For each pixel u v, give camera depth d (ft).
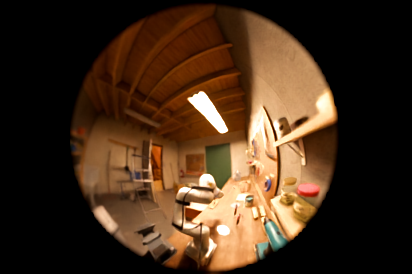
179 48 0.971
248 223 0.510
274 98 0.721
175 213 0.522
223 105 4.825
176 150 11.909
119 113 3.073
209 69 2.218
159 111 4.030
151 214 1.787
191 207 2.686
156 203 3.476
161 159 8.819
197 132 8.220
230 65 1.854
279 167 0.816
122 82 1.057
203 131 8.291
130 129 5.048
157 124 5.401
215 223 0.820
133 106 3.308
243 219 0.713
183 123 6.277
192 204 3.060
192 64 1.896
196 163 9.863
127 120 4.596
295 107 0.278
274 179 0.844
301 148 0.249
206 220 0.979
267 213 0.482
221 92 3.553
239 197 2.049
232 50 0.923
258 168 2.151
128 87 1.558
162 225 1.230
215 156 8.977
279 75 0.289
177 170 10.996
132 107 3.348
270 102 0.936
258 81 0.999
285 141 0.363
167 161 9.698
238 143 8.021
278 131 0.530
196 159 10.031
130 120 4.834
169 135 9.129
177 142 11.974
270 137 1.263
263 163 1.855
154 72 1.743
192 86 2.764
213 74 2.390
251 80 1.346
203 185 0.886
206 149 9.817
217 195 1.347
